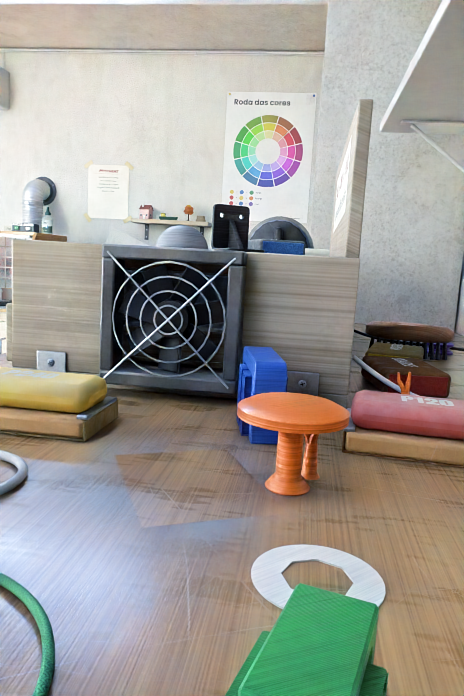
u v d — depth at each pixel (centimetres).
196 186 277.4
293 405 29.9
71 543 23.9
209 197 277.3
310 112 265.1
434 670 17.5
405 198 127.4
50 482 30.0
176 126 274.6
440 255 128.1
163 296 48.6
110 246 47.2
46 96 281.1
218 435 39.8
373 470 34.6
